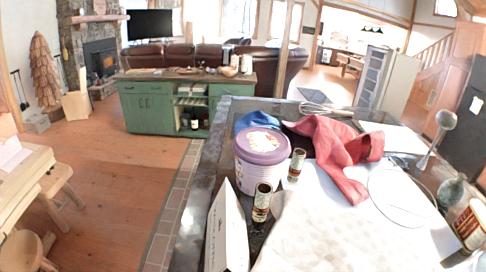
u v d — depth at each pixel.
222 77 1.834
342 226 0.326
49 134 1.960
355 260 0.254
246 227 0.325
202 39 5.847
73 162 1.605
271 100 0.888
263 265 0.242
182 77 1.776
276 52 2.368
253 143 0.362
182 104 1.976
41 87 1.940
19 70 1.652
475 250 0.220
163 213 1.314
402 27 5.692
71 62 2.606
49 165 0.673
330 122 0.540
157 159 1.844
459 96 1.980
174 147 2.050
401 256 0.259
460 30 1.760
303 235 0.307
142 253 1.014
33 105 2.061
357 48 8.374
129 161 1.761
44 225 0.939
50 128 2.090
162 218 1.275
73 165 1.569
